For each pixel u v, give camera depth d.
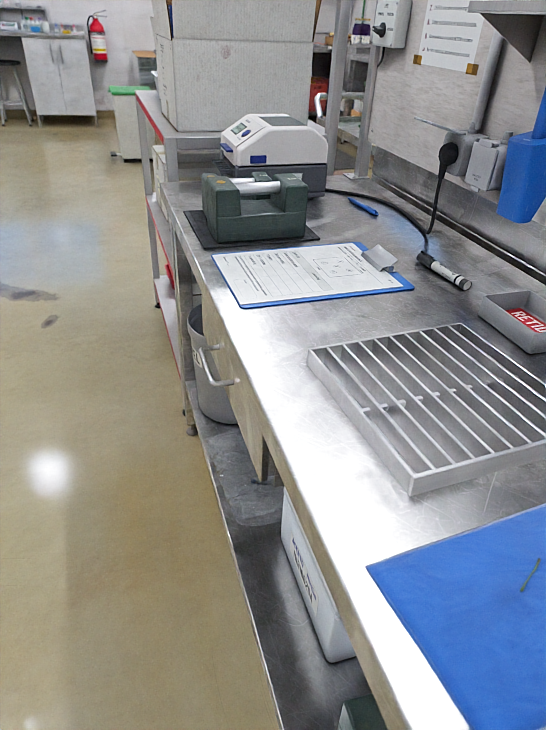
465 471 0.542
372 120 1.443
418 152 1.256
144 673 1.207
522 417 0.603
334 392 0.653
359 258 1.028
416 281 0.960
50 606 1.331
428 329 0.764
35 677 1.195
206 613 1.327
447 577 0.454
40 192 4.120
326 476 0.549
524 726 0.363
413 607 0.429
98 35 6.103
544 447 0.572
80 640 1.264
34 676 1.196
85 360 2.235
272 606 1.092
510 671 0.392
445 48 1.120
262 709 1.155
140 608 1.332
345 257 1.030
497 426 0.608
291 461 0.565
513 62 0.950
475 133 1.041
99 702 1.157
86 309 2.604
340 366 0.681
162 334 2.435
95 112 6.121
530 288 0.951
